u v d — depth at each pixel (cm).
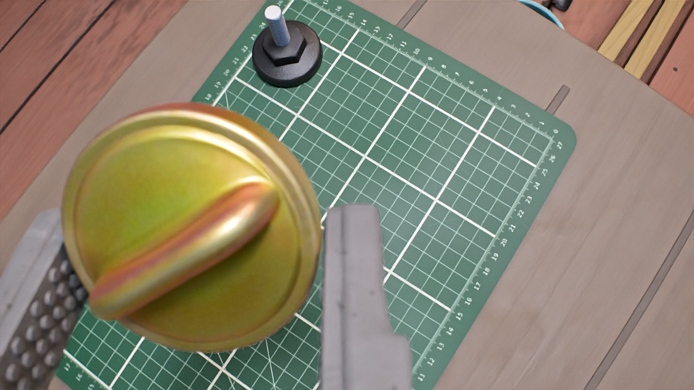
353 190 29.9
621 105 30.4
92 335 28.8
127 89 32.5
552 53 31.4
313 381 27.6
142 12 97.7
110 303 8.5
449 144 30.1
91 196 9.2
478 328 28.0
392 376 7.4
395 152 30.2
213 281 9.5
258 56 31.1
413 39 31.8
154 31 96.5
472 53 31.7
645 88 30.5
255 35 32.5
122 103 32.3
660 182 29.2
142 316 10.0
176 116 8.7
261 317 10.0
